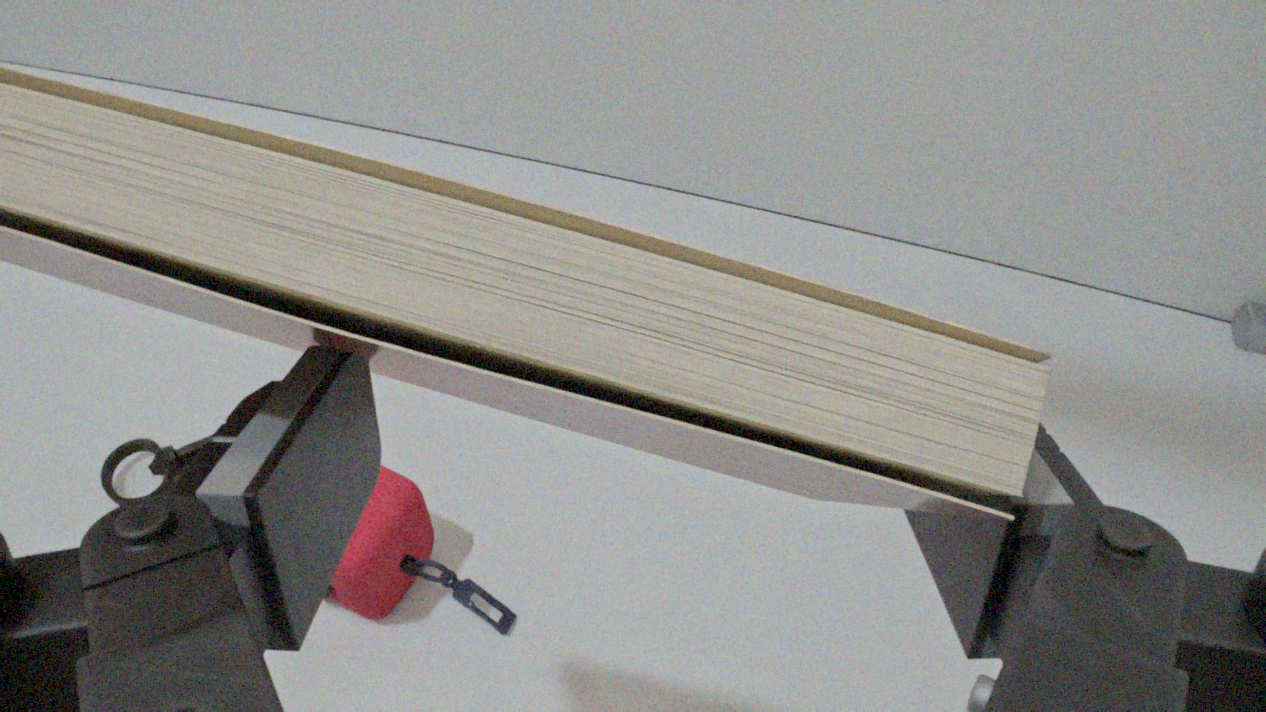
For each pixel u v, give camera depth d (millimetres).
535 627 441
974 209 617
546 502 491
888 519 493
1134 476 520
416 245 75
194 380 536
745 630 445
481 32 625
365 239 75
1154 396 565
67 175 76
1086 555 73
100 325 563
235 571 79
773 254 640
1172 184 553
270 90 726
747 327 74
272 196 75
